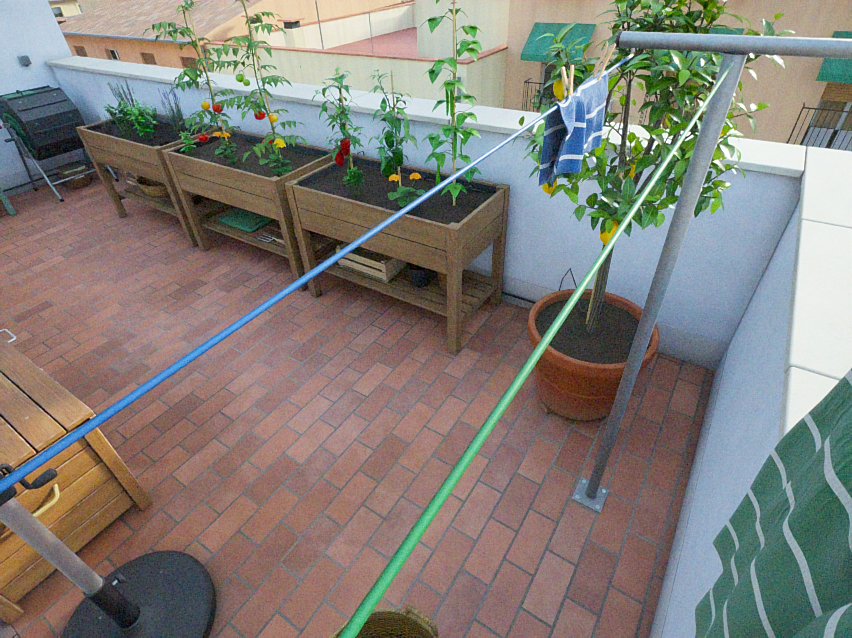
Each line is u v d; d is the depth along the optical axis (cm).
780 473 41.6
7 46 446.4
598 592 166.9
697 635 44.4
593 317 205.7
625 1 133.9
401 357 267.0
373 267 301.2
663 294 129.5
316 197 260.8
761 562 33.3
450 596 168.1
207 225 361.7
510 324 285.6
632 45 102.5
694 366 251.1
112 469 181.5
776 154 193.5
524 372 29.1
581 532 184.0
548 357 199.7
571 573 172.3
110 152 372.7
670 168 132.9
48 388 175.7
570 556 177.0
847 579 24.7
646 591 166.4
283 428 230.9
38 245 395.1
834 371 98.6
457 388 246.5
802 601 28.4
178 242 387.9
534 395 240.3
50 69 478.5
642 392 238.6
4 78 451.8
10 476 24.9
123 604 150.5
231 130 358.9
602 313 222.8
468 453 24.7
